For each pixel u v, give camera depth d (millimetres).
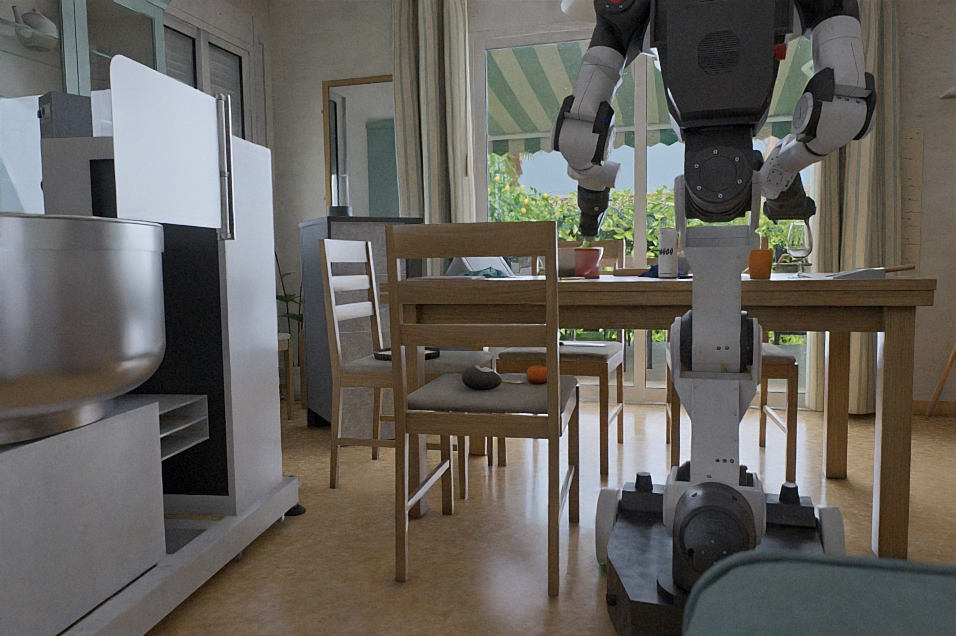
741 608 429
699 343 1605
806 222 1814
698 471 1556
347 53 4376
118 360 1324
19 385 1166
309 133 4491
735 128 1482
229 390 1919
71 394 1252
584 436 3293
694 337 1609
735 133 1419
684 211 1541
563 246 3206
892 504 1871
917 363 3627
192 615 1649
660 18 1506
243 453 1987
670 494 1480
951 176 3521
